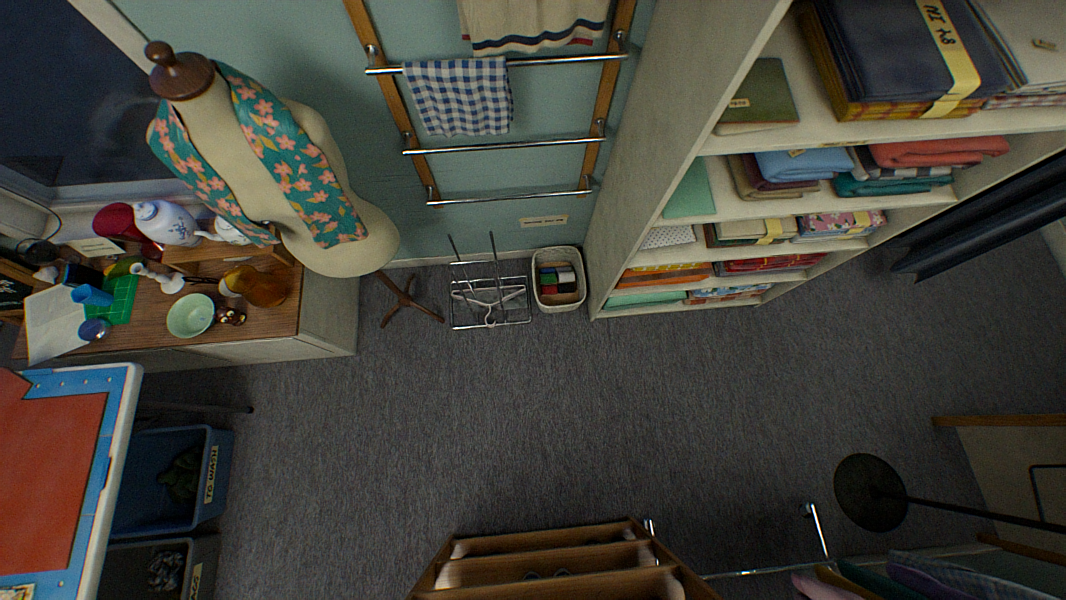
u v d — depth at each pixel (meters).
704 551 1.849
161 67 0.718
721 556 1.843
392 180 1.509
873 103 0.812
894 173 1.076
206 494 1.756
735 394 2.072
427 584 1.357
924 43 0.788
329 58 1.007
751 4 0.586
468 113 1.076
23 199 1.577
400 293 1.932
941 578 1.013
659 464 1.963
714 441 1.999
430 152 1.235
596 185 1.669
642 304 2.049
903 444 2.004
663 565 1.241
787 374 2.107
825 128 0.842
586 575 1.225
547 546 1.752
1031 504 1.663
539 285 2.240
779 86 0.847
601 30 0.892
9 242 1.675
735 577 1.818
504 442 1.987
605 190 1.574
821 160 1.005
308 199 0.946
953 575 0.983
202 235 1.423
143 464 1.823
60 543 1.186
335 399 2.042
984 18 0.838
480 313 2.193
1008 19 0.830
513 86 1.143
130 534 1.663
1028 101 0.851
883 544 1.865
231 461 1.940
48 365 2.080
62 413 1.300
